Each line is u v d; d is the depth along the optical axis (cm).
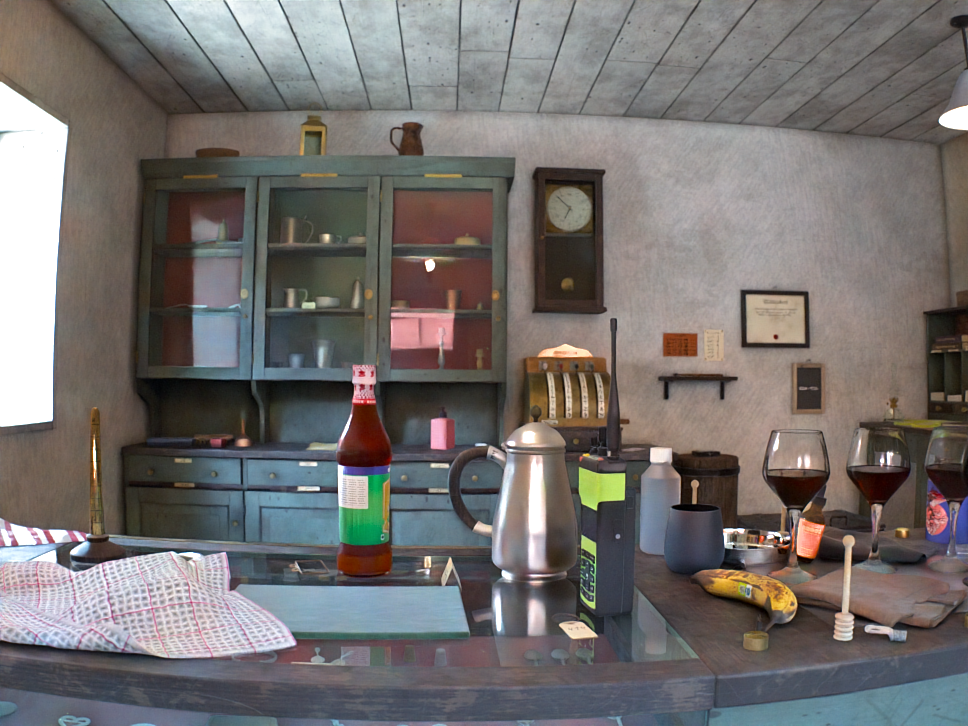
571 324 352.0
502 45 278.4
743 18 247.2
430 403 345.6
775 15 242.8
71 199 252.8
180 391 339.3
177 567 82.2
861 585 83.6
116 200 292.3
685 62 288.9
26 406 239.5
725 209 358.4
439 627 76.7
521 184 353.2
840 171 362.8
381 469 100.1
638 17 251.7
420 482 304.6
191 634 71.3
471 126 353.0
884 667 64.8
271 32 262.5
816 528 101.3
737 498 324.7
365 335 317.4
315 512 301.5
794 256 359.5
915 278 363.1
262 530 300.1
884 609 74.4
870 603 76.4
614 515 82.7
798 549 102.1
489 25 261.2
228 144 346.2
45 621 69.6
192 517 298.0
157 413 333.2
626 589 83.1
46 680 60.4
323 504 301.2
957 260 357.1
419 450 316.2
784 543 110.6
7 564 82.9
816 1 229.5
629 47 277.3
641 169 356.7
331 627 75.6
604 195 355.2
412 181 321.0
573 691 63.2
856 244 361.8
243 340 314.5
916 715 67.5
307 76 306.5
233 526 298.7
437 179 321.6
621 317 353.4
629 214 355.5
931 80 284.5
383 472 100.4
